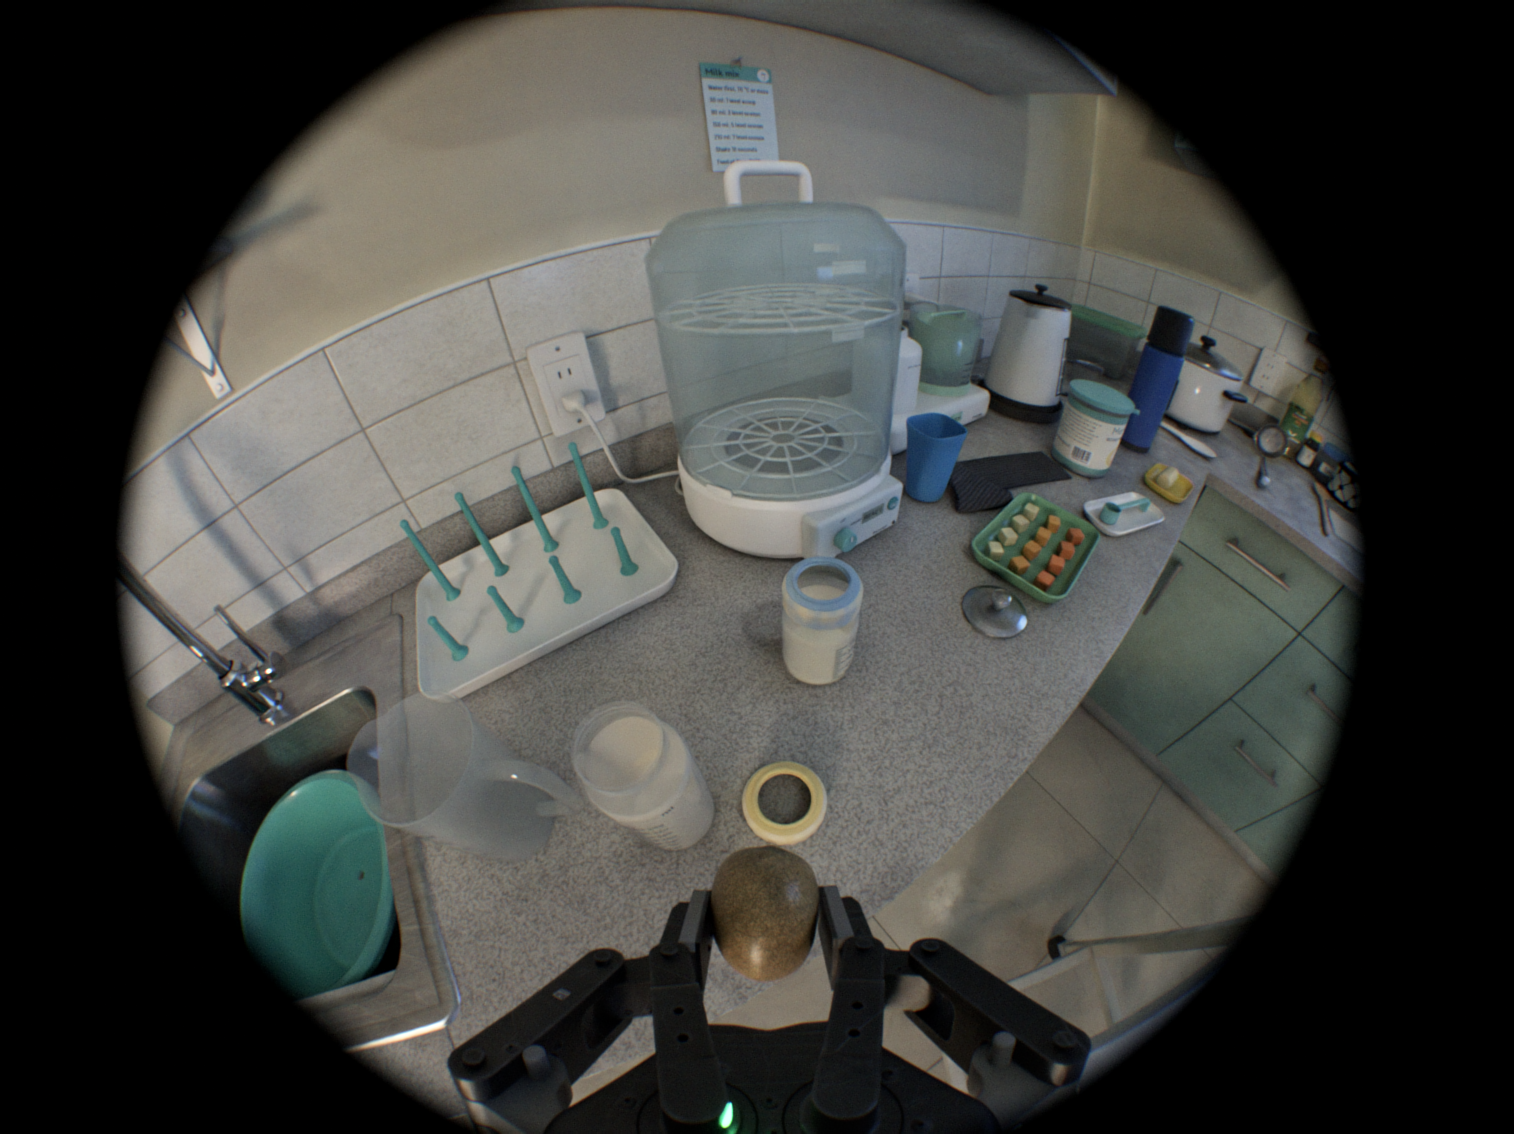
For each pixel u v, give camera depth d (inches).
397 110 8.13
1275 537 18.70
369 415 14.80
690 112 13.87
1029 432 25.46
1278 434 21.51
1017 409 26.27
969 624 15.11
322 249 9.83
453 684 14.91
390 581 19.00
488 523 20.81
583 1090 21.36
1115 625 14.05
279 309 9.97
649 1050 6.68
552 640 15.30
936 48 12.95
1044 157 24.64
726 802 11.53
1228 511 21.88
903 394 22.01
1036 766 40.58
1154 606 30.86
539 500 21.84
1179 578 27.72
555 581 18.64
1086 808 35.76
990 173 23.59
